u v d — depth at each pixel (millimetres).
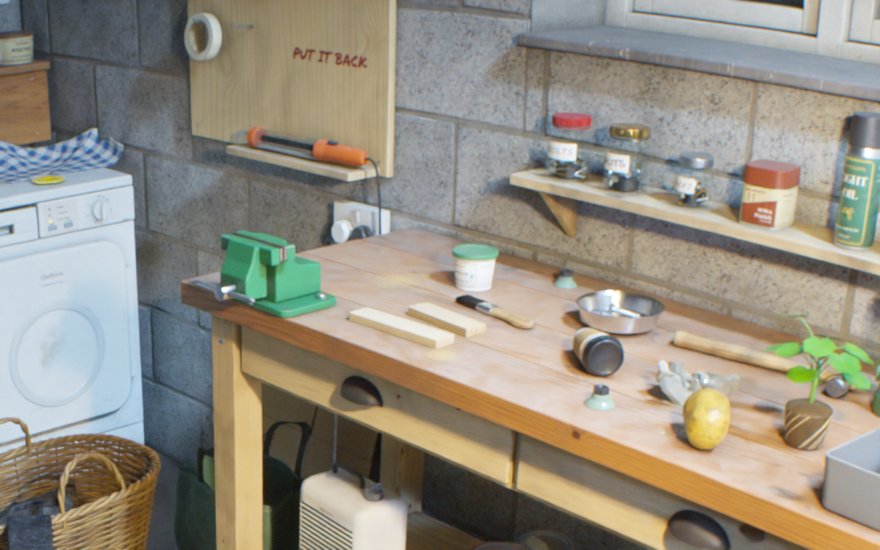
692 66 2147
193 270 3578
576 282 2468
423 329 2203
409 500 3027
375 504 2594
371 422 2312
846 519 1577
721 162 2195
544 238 2575
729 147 2172
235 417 2626
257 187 3252
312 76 2936
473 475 2948
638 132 2223
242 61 3113
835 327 2115
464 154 2675
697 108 2198
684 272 2332
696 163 2139
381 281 2506
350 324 2288
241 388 2607
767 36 2278
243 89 3144
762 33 2284
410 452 2968
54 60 3813
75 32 3679
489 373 2057
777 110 2075
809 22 2219
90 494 3296
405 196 2851
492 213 2664
